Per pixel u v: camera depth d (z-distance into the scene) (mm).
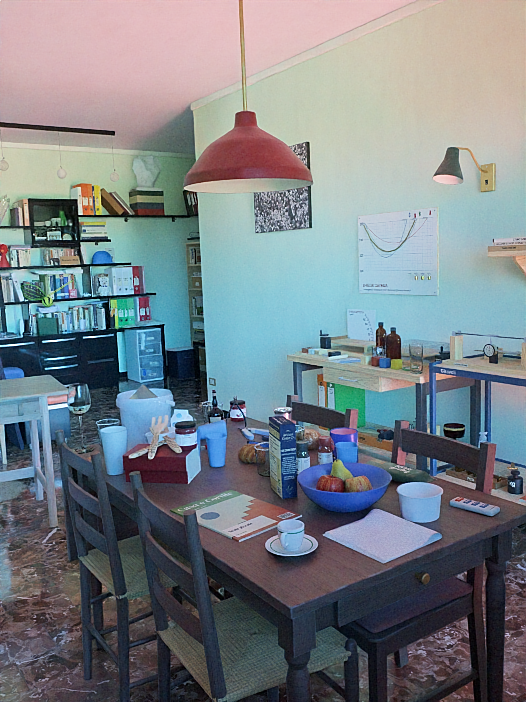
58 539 3476
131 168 8232
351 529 1601
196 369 8117
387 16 3887
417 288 3938
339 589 1331
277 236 5070
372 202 4191
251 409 5645
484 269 3551
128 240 8292
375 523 1628
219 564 1487
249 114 1892
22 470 4017
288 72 4747
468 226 3607
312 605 1294
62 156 7748
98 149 7950
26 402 3526
